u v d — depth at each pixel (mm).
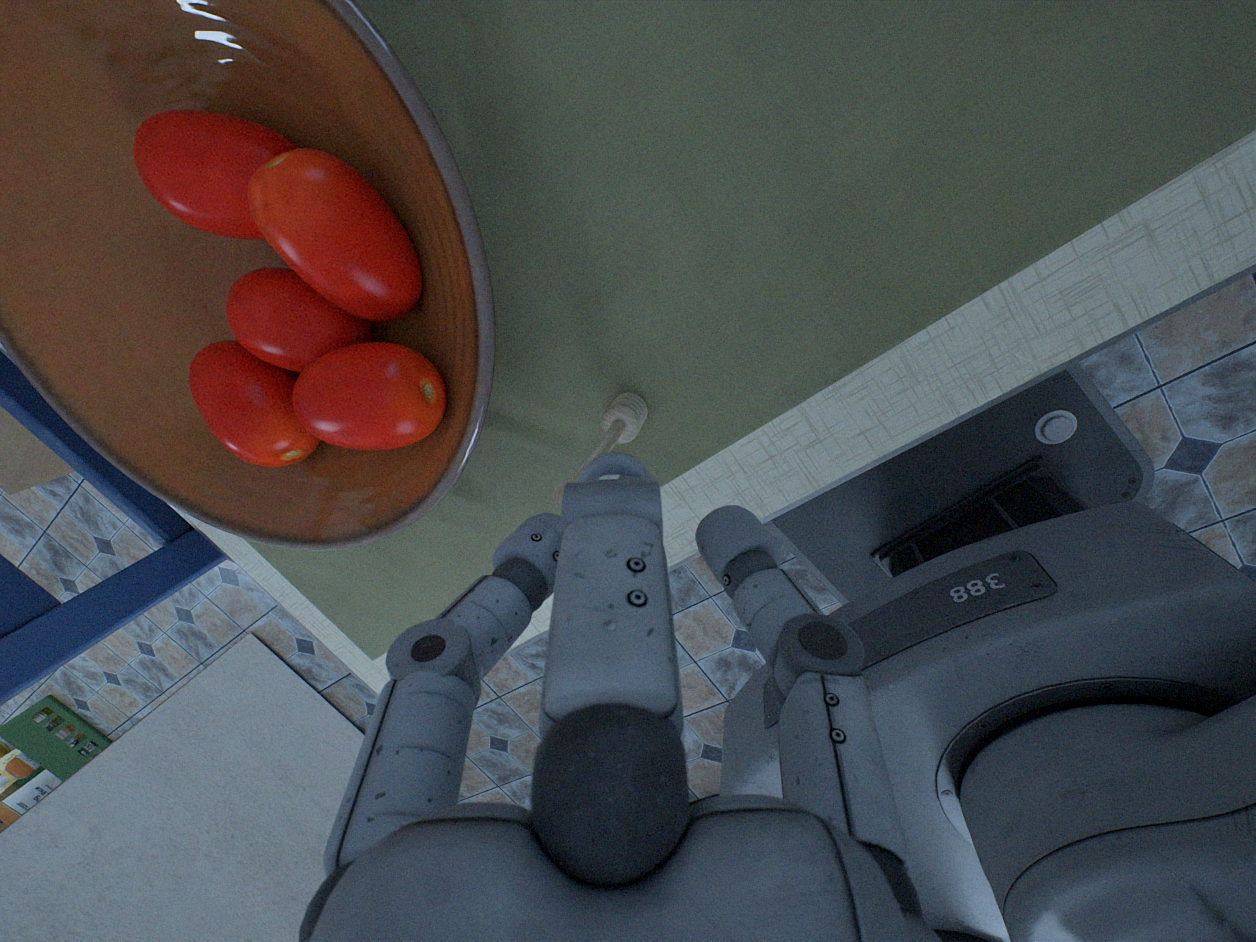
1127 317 231
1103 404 693
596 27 223
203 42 220
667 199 245
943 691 276
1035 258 227
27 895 1101
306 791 1558
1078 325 235
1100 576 256
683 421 290
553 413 303
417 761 113
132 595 413
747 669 1330
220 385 257
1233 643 235
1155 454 936
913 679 277
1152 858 201
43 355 276
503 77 237
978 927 351
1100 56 197
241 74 227
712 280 256
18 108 235
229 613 1642
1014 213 222
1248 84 193
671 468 303
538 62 232
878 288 244
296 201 196
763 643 151
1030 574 276
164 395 298
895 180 225
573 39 226
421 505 262
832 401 270
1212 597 228
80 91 235
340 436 233
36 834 1146
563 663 80
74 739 2077
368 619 410
